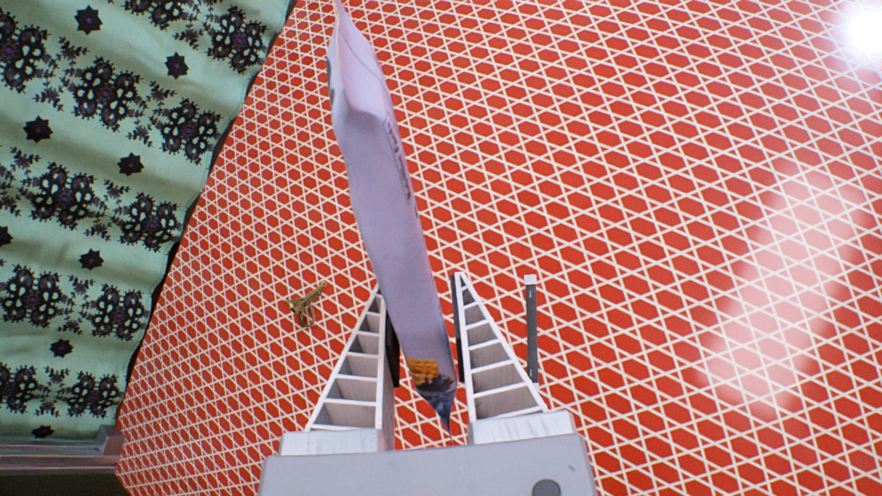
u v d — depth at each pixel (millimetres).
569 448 123
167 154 777
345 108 113
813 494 390
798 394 417
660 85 535
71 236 702
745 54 498
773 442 418
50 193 649
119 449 825
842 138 438
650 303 498
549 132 583
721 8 518
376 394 171
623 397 491
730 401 445
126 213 759
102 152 686
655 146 526
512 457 122
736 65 500
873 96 428
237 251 772
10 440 684
